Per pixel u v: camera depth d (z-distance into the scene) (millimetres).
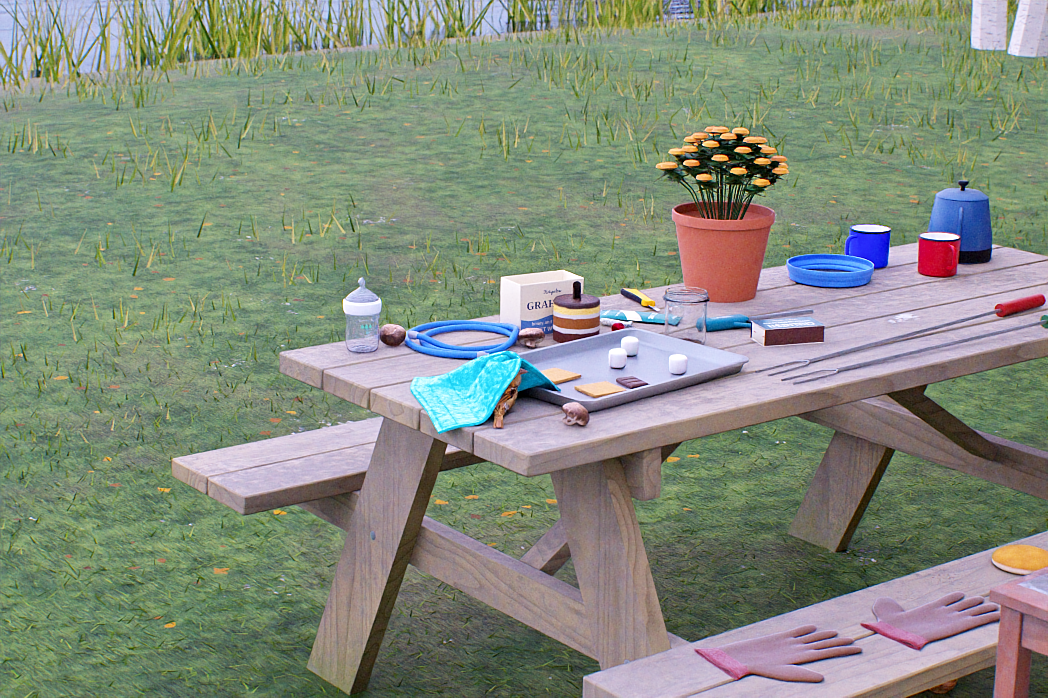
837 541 4777
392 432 3721
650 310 3939
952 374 3618
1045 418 5862
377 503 3799
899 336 3718
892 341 3726
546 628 3492
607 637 3294
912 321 3872
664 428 3210
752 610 4435
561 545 3587
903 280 4211
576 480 3298
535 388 3309
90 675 4062
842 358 3604
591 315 3666
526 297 3699
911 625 3209
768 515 5035
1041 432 5736
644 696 2955
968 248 4356
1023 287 4164
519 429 3170
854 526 4762
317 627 4316
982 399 6035
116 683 4027
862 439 4663
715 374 3449
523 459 3059
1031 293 4110
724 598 4501
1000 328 3827
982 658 3143
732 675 3026
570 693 4002
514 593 3553
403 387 3392
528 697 3988
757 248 3981
